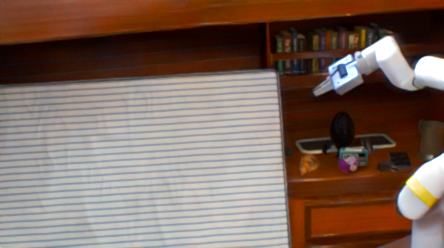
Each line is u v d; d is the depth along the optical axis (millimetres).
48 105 1954
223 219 1945
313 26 2705
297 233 2161
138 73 2596
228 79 1986
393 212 2143
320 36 2476
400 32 2777
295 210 2135
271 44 2687
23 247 1916
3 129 1942
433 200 1658
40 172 1937
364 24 2745
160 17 2049
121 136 1952
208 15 2103
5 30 1898
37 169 1937
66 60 2528
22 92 1962
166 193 1943
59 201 1928
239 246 1937
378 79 2506
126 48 2573
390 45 1893
